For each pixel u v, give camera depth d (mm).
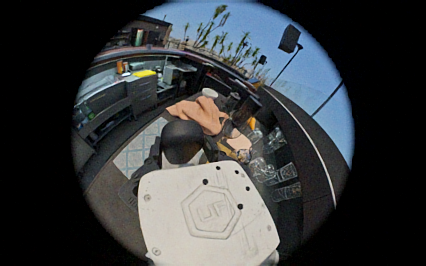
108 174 140
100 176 117
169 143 85
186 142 89
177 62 1542
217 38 4120
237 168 82
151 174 53
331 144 164
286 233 172
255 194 60
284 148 578
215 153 120
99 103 406
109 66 412
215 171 72
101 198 85
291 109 551
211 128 402
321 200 78
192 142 93
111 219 70
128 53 431
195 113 391
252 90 1449
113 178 146
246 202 52
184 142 88
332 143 160
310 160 181
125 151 213
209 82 1905
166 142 85
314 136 279
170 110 409
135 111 980
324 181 99
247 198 56
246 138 567
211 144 125
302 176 184
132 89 719
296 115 474
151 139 291
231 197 55
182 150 101
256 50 3977
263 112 840
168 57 1308
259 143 630
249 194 59
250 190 63
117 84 525
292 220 203
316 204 86
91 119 338
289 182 382
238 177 72
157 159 85
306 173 175
